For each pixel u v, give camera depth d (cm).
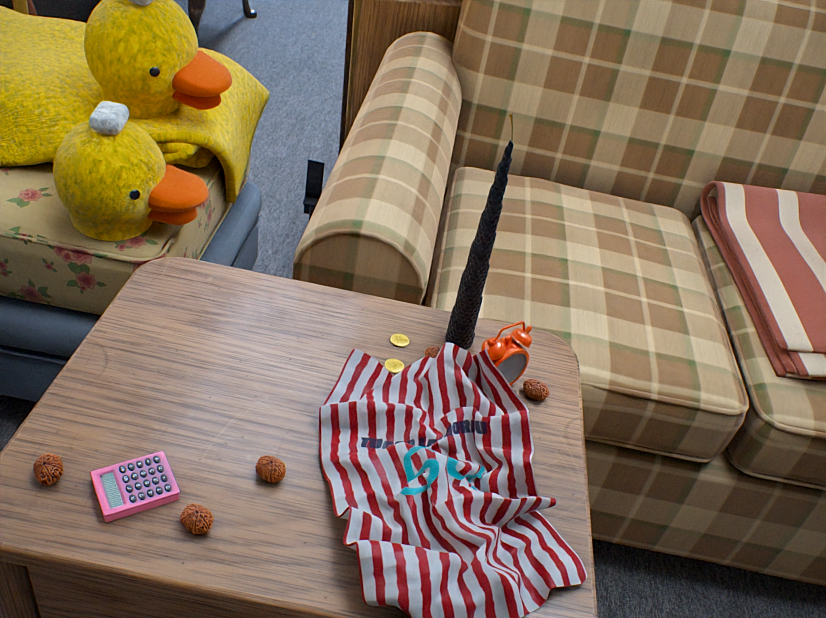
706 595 127.4
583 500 65.3
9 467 59.1
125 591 56.8
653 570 129.7
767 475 108.7
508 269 116.9
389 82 131.0
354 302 81.7
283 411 68.0
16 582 58.8
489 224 69.5
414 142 113.2
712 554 121.5
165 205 107.8
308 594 54.7
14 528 55.2
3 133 117.6
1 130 117.7
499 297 111.3
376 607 54.7
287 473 62.7
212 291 79.5
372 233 91.9
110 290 113.0
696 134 141.4
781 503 112.2
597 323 109.4
